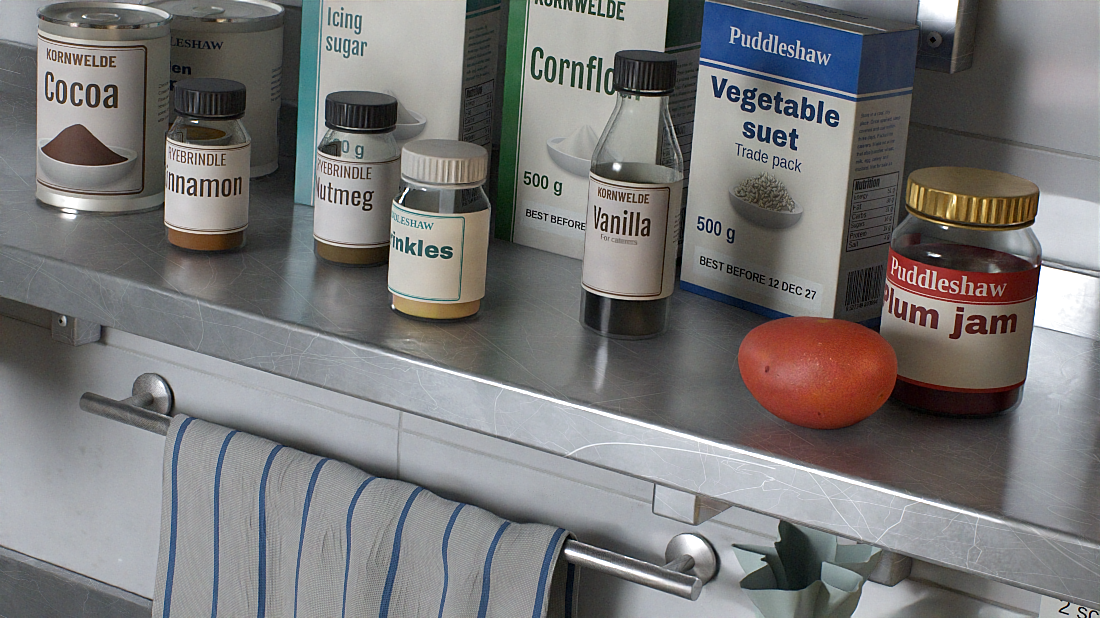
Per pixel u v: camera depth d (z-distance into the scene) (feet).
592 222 4.620
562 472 5.736
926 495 3.953
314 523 5.890
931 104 5.027
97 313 4.886
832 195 4.705
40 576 6.697
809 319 4.213
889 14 5.038
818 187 4.728
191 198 4.986
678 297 4.971
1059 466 4.131
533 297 4.897
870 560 5.023
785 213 4.796
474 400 4.409
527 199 5.249
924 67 4.901
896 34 4.666
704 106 4.903
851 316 4.792
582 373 4.441
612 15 5.027
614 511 5.676
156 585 6.251
